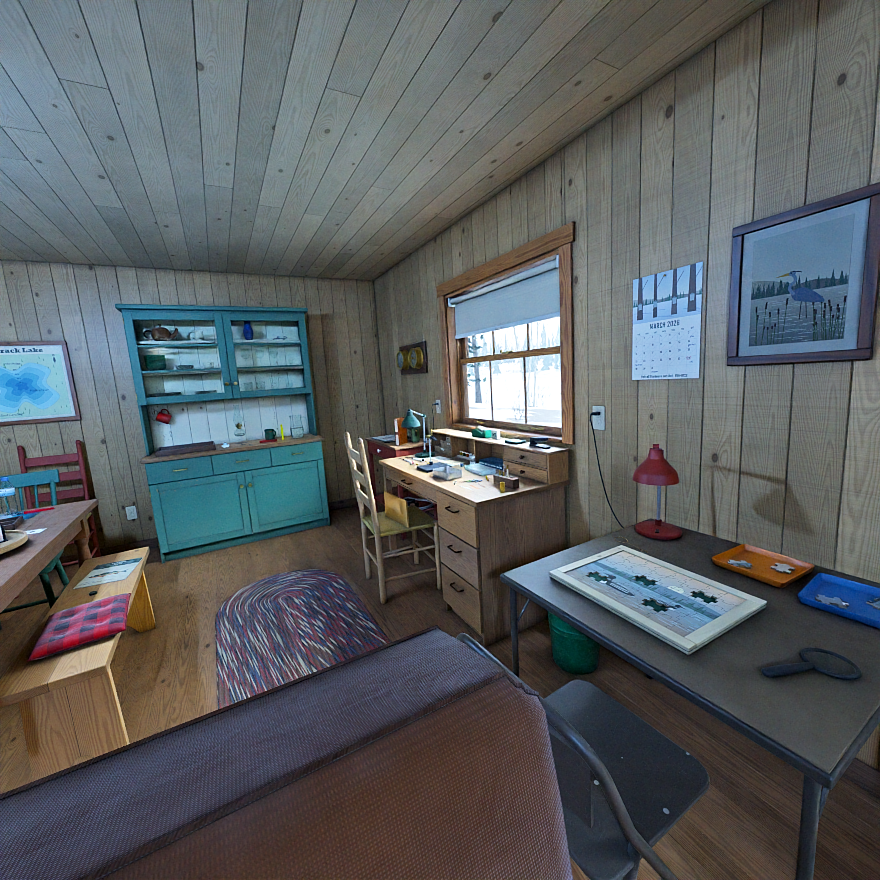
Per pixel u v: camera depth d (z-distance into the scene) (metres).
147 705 1.775
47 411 3.167
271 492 3.579
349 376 4.284
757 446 1.393
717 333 1.458
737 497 1.468
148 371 3.186
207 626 2.341
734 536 1.494
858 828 1.149
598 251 1.846
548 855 0.308
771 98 1.243
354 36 1.243
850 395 1.173
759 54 1.255
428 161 1.991
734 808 1.221
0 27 1.138
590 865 0.731
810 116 1.173
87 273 3.203
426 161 1.990
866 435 1.153
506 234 2.376
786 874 1.058
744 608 1.008
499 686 0.335
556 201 2.022
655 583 1.156
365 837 0.253
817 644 0.892
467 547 2.004
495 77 1.454
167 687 1.876
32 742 1.398
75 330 3.203
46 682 1.307
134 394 3.424
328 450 4.258
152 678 1.942
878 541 1.159
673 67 1.462
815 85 1.154
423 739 0.293
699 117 1.421
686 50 1.385
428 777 0.279
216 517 3.391
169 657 2.088
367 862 0.251
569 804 0.673
